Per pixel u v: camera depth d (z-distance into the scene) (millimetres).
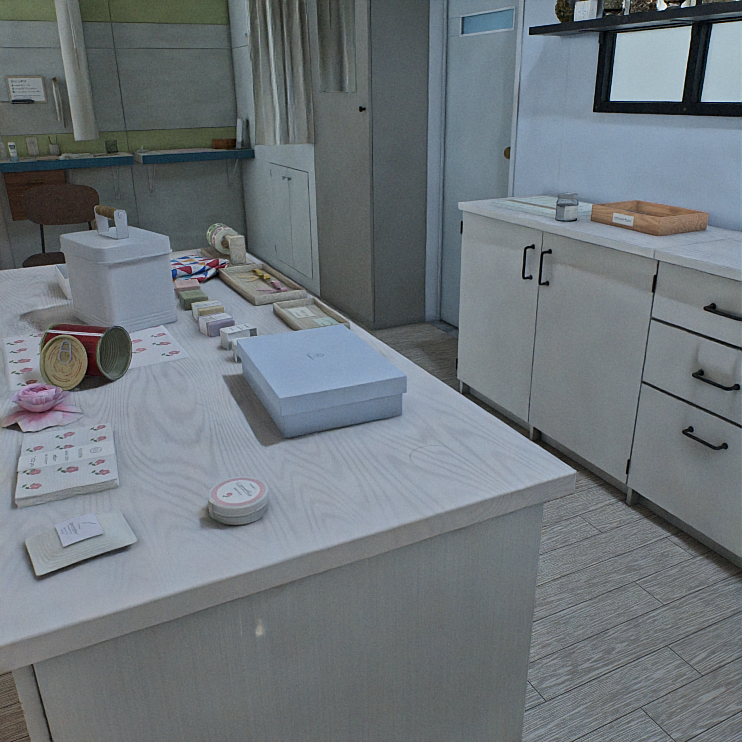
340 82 3676
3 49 4687
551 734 1452
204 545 732
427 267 3897
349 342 1122
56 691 666
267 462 893
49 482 830
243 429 981
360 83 3480
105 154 4945
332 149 3936
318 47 3851
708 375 1850
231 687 760
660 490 2078
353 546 742
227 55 5315
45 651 625
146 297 1383
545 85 2784
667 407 1997
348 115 3670
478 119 3369
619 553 2009
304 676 802
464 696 945
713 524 1922
